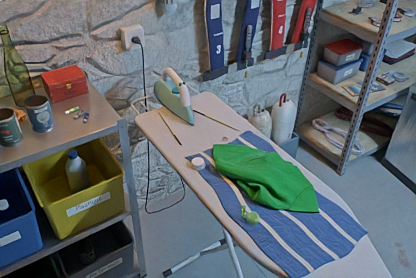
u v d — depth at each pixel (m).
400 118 2.455
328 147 2.674
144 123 1.565
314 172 2.630
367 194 2.487
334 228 1.179
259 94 2.424
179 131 1.528
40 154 1.316
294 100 2.664
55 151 1.342
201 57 2.008
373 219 2.336
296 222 1.194
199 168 1.367
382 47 2.053
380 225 2.303
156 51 1.837
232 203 1.247
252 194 1.269
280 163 1.351
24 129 1.397
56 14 1.504
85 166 1.734
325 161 2.714
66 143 1.349
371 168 2.668
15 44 1.479
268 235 1.156
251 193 1.273
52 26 1.519
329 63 2.467
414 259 2.131
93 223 1.644
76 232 1.617
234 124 1.567
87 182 1.776
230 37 2.047
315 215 1.214
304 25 2.186
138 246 1.871
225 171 1.318
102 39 1.659
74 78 1.513
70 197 1.478
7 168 1.276
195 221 2.301
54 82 1.486
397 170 2.576
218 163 1.339
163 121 1.577
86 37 1.616
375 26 2.128
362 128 2.816
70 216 1.544
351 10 2.296
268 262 1.090
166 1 1.656
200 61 2.018
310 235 1.159
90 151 1.880
